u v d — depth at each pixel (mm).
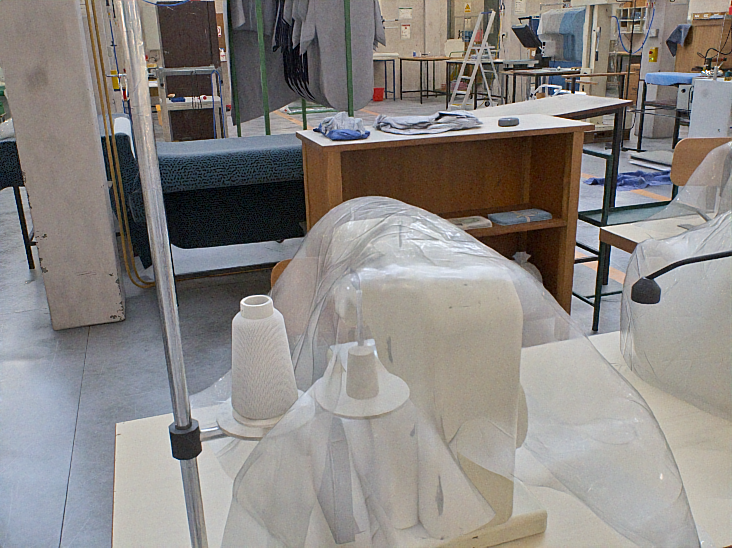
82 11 6129
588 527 837
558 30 10190
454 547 787
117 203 3657
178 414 605
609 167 2929
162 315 575
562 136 2903
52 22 2966
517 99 11728
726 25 6644
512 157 3166
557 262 3064
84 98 3095
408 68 14763
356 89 4620
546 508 872
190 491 632
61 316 3353
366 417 624
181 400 601
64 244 3256
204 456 1003
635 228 2063
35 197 3154
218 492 923
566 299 3025
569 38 10086
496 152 3132
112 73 6408
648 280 1016
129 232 3745
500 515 794
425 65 14771
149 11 12680
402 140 2542
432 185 3080
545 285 3185
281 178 3549
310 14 4372
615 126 3471
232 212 4150
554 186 3009
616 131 3468
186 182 3397
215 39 6948
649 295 1011
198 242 4170
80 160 3167
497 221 2903
